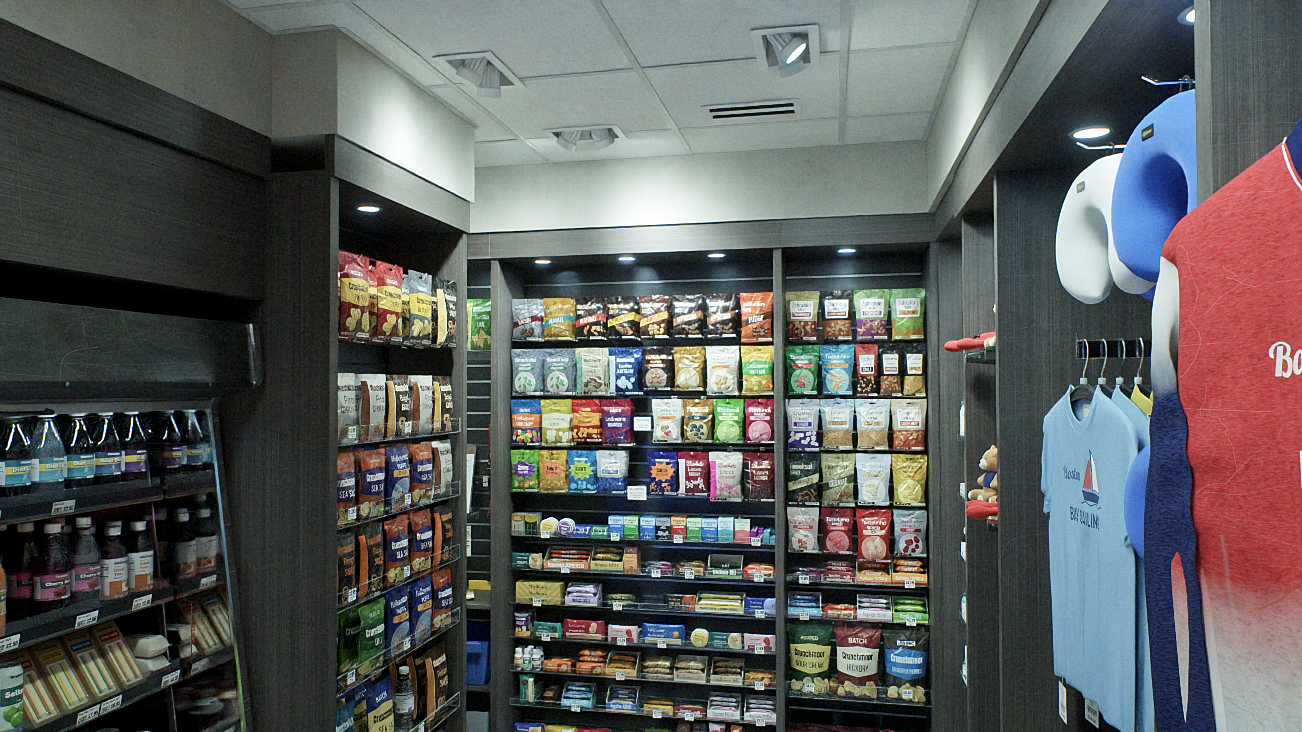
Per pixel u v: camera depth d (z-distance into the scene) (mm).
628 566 3736
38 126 1666
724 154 3516
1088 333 2090
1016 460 2119
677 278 3895
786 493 3699
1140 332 2066
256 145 2269
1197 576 812
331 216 2291
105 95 1799
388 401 2667
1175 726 834
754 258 3767
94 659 2099
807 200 3441
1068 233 1482
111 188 1834
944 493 3312
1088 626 1769
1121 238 1193
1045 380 2108
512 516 3853
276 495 2303
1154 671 866
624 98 2864
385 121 2533
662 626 3701
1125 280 1315
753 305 3632
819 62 2534
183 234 2036
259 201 2306
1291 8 911
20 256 1627
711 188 3524
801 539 3561
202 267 2096
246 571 2318
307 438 2287
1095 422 1715
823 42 2411
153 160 1948
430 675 2920
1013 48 1736
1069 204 1462
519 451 3847
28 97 1646
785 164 3462
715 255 3665
